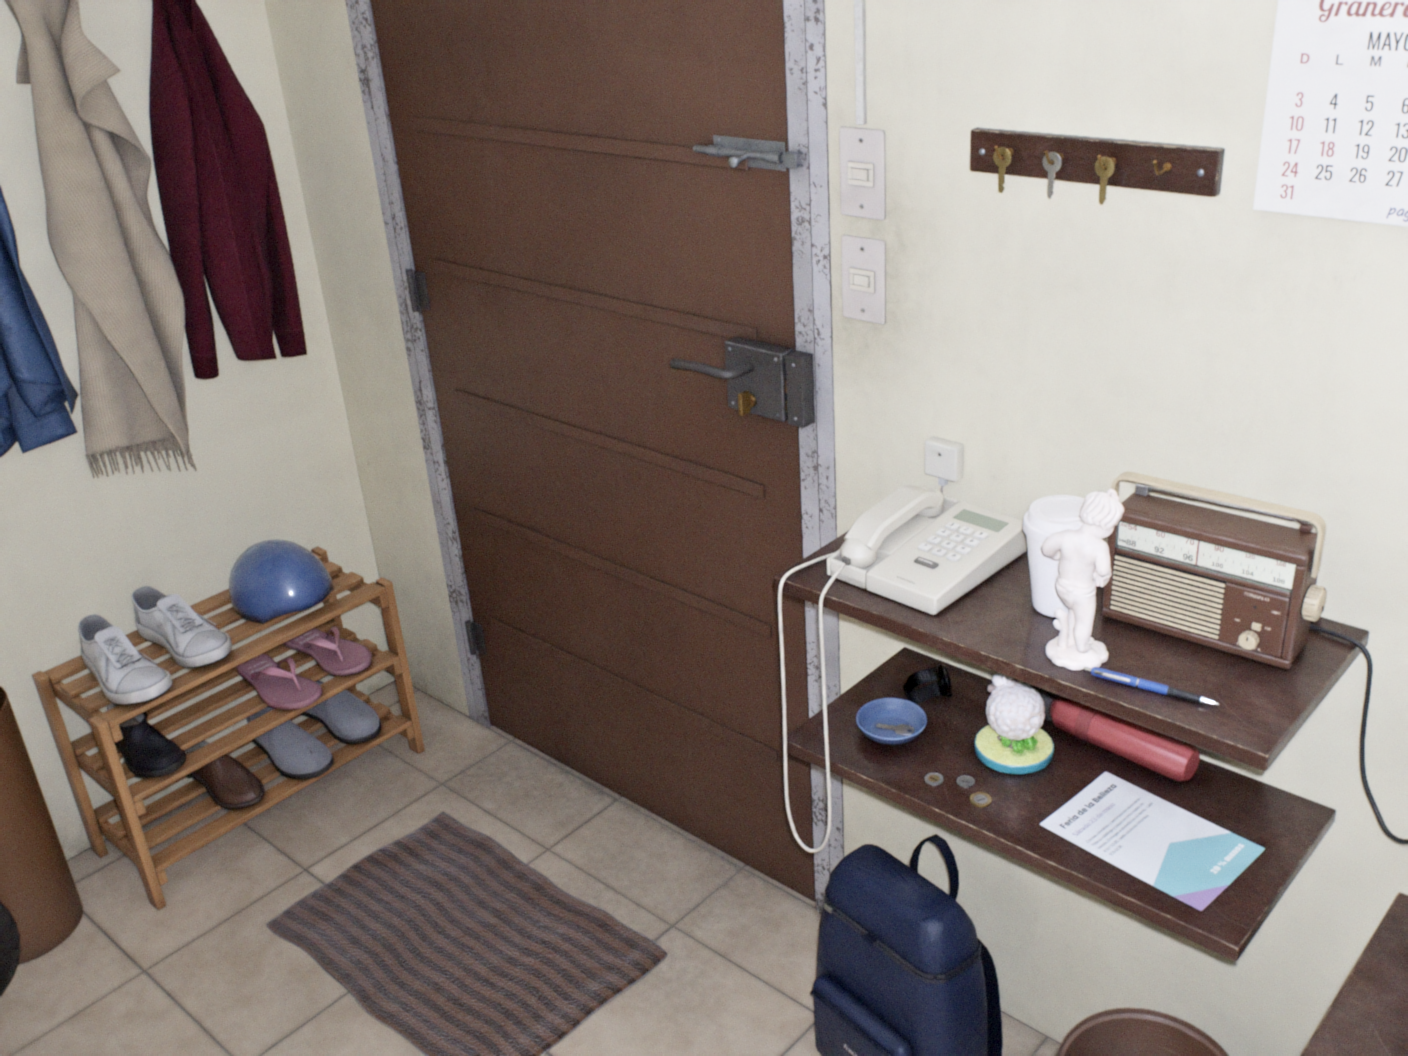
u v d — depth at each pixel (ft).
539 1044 6.953
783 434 6.494
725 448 6.813
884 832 7.096
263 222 8.223
